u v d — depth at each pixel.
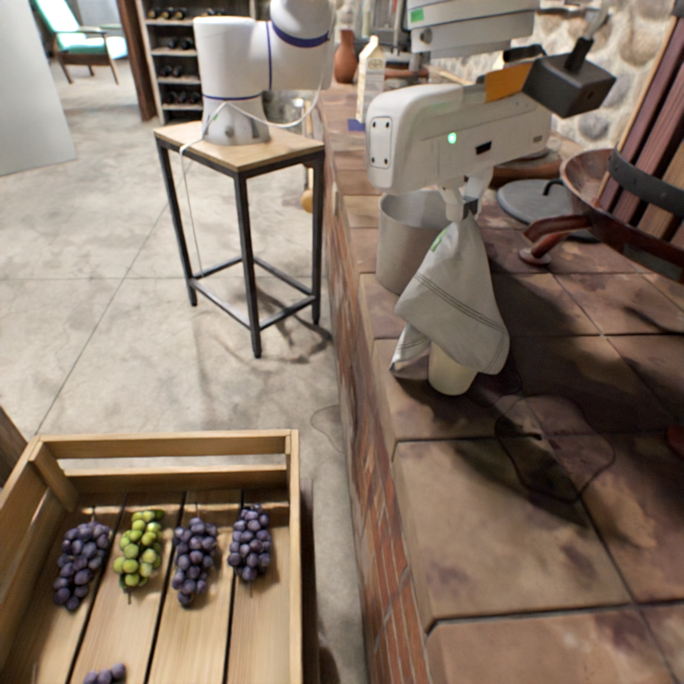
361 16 3.194
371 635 0.742
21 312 1.624
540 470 0.449
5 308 1.640
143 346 1.498
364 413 0.793
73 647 0.490
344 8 3.546
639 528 0.402
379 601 0.657
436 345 0.489
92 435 0.560
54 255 1.962
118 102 4.436
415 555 0.395
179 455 0.589
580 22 1.453
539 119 0.391
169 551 0.581
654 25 1.160
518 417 0.504
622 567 0.374
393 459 0.502
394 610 0.547
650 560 0.378
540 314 0.667
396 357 0.503
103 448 0.569
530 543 0.389
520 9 0.289
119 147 3.242
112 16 6.581
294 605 0.415
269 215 2.364
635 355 0.600
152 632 0.506
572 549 0.384
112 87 5.054
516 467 0.451
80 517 0.612
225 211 2.388
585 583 0.363
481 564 0.373
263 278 1.864
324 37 1.027
